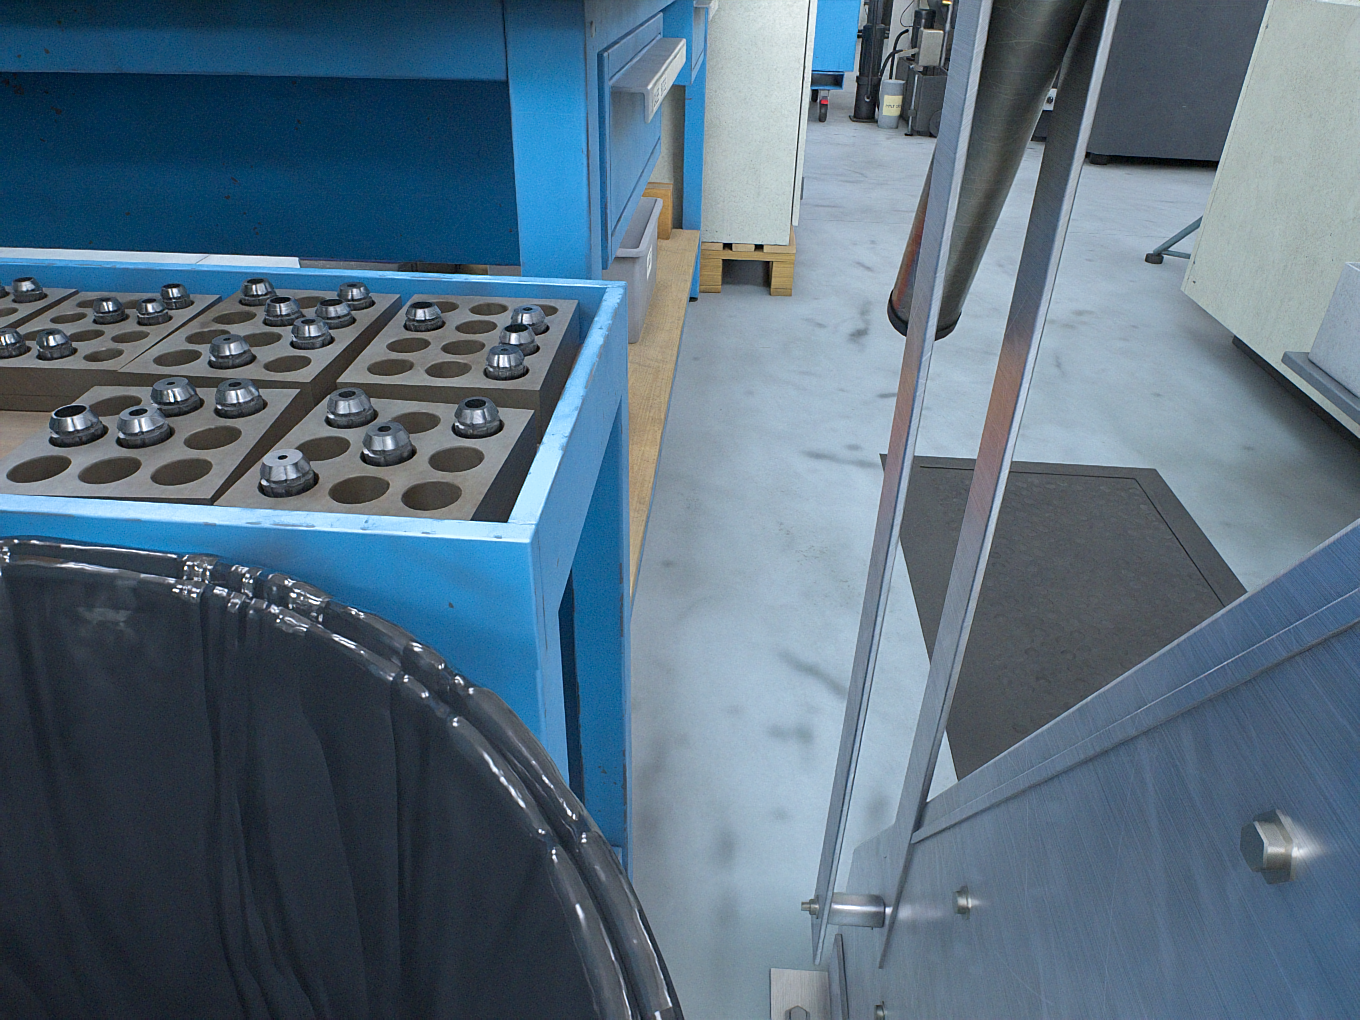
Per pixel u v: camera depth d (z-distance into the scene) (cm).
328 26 55.6
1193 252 228.5
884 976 63.7
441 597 34.8
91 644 33.6
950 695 50.4
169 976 39.0
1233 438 188.8
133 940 38.3
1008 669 124.3
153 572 33.4
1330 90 176.1
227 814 35.1
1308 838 19.6
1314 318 178.5
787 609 136.2
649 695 120.0
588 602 67.6
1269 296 194.4
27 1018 39.3
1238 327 206.1
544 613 36.6
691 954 89.3
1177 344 234.0
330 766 32.0
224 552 34.3
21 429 47.8
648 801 105.2
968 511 47.8
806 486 167.1
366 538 33.5
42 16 56.1
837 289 262.9
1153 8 391.8
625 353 59.4
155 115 69.1
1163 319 249.9
